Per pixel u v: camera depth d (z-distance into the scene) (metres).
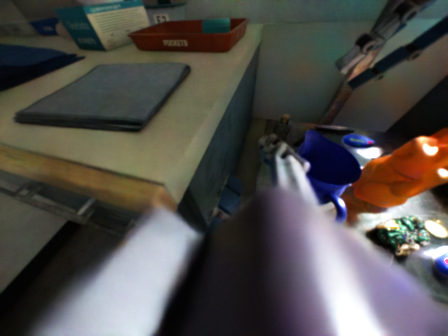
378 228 0.259
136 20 0.368
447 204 0.292
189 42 0.276
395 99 0.480
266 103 0.614
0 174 0.447
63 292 0.798
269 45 0.465
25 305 0.774
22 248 0.774
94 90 0.181
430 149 0.218
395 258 0.243
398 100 0.480
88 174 0.109
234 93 0.250
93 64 0.284
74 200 0.413
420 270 0.232
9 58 0.310
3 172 0.370
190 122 0.143
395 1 0.271
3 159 0.126
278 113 0.634
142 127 0.136
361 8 0.367
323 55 0.447
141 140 0.130
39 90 0.218
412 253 0.246
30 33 0.557
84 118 0.141
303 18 0.408
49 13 0.594
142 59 0.285
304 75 0.500
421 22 0.351
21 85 0.237
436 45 0.371
